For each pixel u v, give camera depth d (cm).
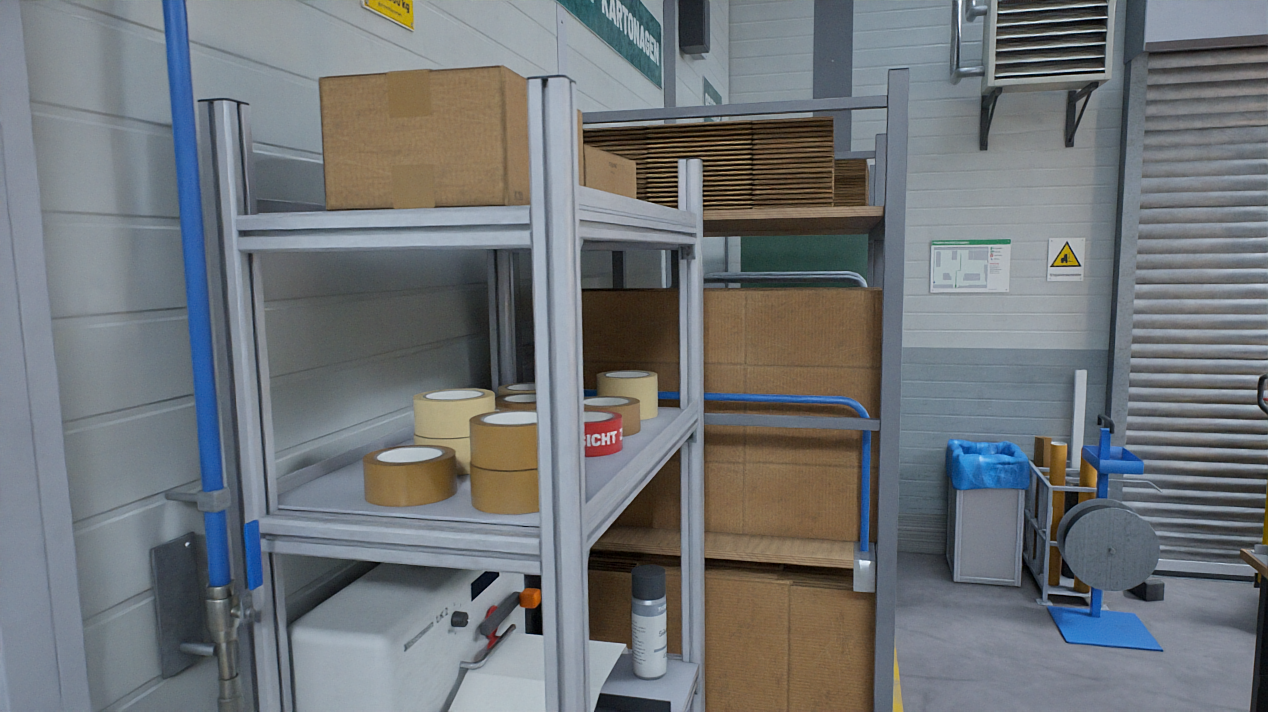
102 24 83.9
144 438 89.7
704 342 175.9
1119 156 452.7
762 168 161.2
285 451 112.4
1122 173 447.1
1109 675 357.5
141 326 89.1
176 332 93.7
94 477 83.8
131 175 87.5
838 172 245.2
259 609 96.5
